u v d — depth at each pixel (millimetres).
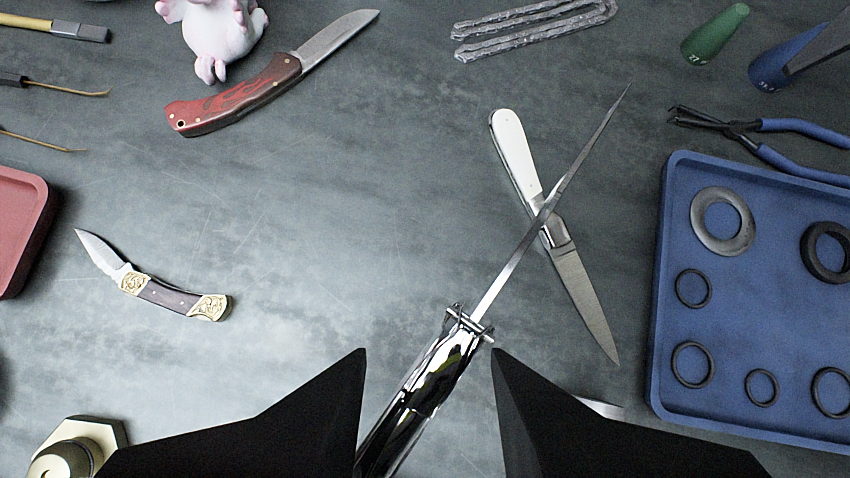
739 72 388
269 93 333
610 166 357
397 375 308
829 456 321
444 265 328
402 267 325
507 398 102
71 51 339
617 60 379
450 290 324
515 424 93
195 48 322
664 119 371
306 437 80
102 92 328
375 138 344
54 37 340
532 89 366
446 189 340
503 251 334
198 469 72
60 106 329
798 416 323
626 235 345
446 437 302
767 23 403
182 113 320
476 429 305
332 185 333
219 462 73
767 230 354
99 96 333
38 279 301
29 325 294
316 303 314
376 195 335
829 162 376
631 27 388
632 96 373
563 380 317
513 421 95
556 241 326
